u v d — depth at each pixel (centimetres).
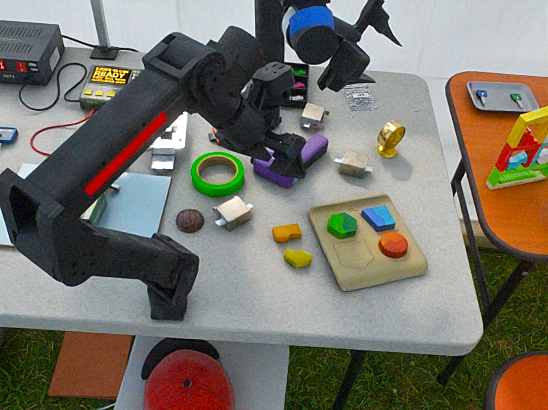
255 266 97.6
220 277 95.6
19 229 59.4
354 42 85.4
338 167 115.2
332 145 119.5
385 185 112.8
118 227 100.0
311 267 98.3
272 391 112.8
